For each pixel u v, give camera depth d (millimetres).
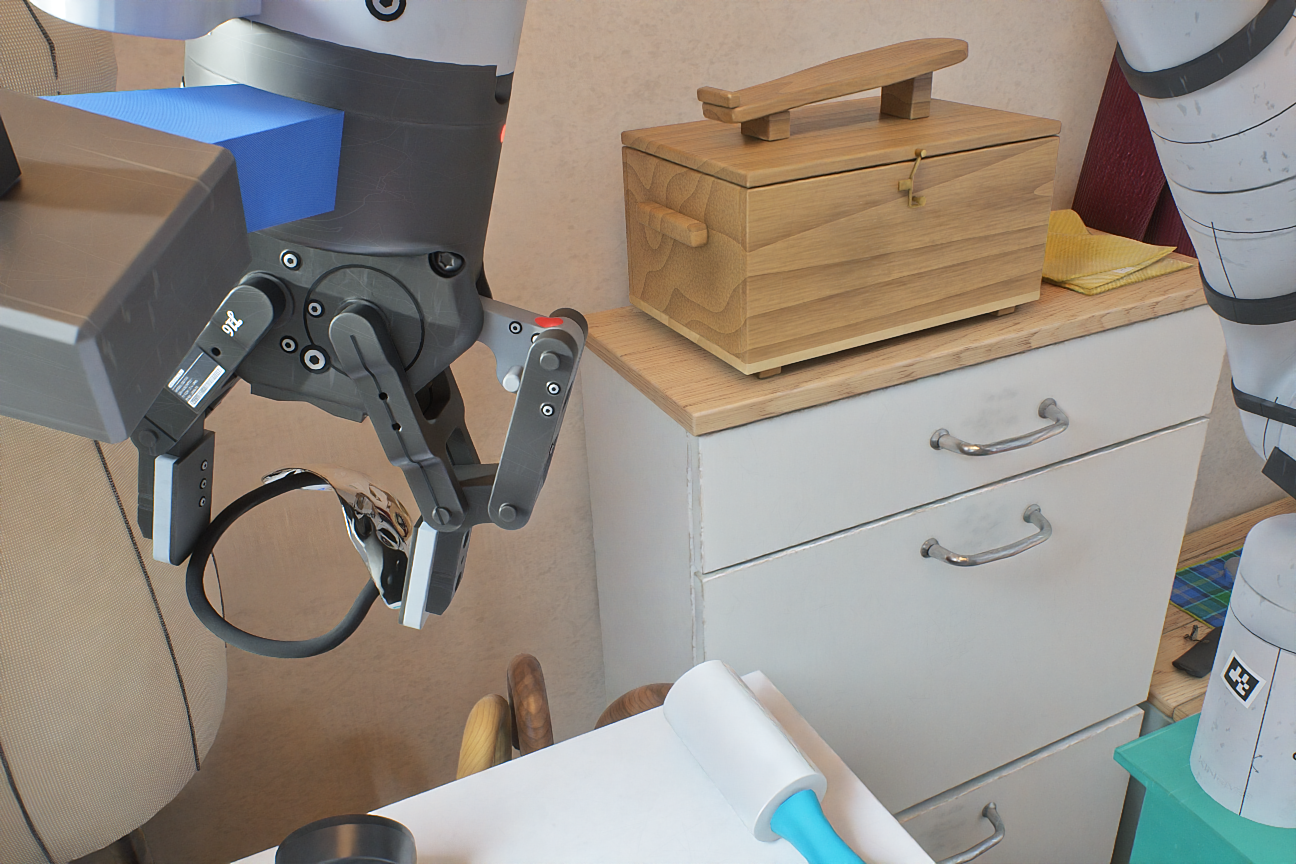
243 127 177
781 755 599
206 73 223
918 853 601
